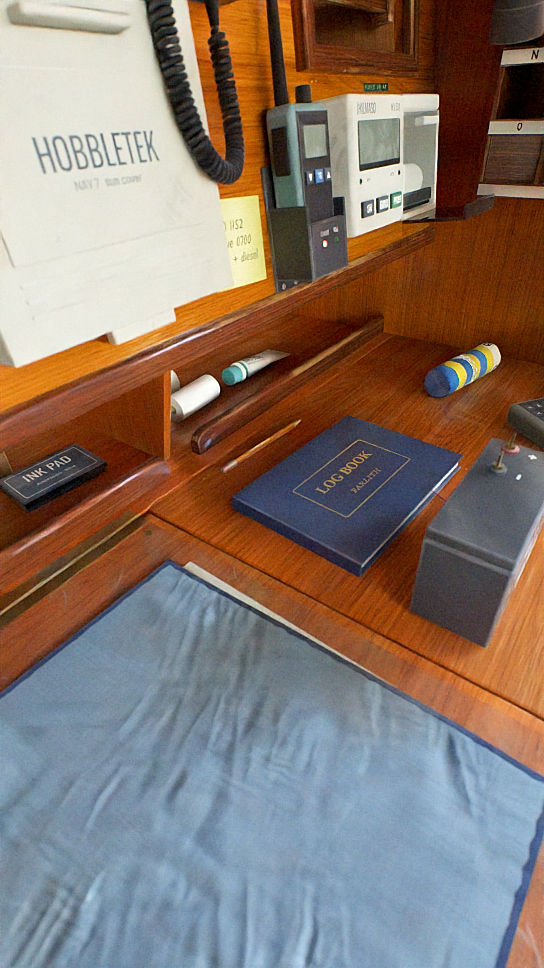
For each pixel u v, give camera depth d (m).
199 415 0.691
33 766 0.319
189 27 0.341
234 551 0.475
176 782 0.309
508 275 0.763
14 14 0.252
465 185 0.737
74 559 0.468
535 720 0.338
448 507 0.374
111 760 0.321
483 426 0.648
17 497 0.529
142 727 0.337
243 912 0.258
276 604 0.423
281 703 0.348
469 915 0.255
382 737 0.328
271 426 0.662
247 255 0.478
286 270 0.503
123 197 0.329
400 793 0.301
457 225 0.770
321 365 0.781
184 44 0.341
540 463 0.416
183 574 0.448
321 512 0.492
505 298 0.782
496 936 0.248
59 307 0.314
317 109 0.452
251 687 0.359
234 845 0.282
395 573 0.448
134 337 0.364
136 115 0.323
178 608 0.417
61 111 0.286
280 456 0.604
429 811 0.293
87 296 0.327
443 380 0.689
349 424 0.627
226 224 0.447
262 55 0.436
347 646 0.388
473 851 0.277
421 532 0.490
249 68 0.428
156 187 0.347
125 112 0.317
